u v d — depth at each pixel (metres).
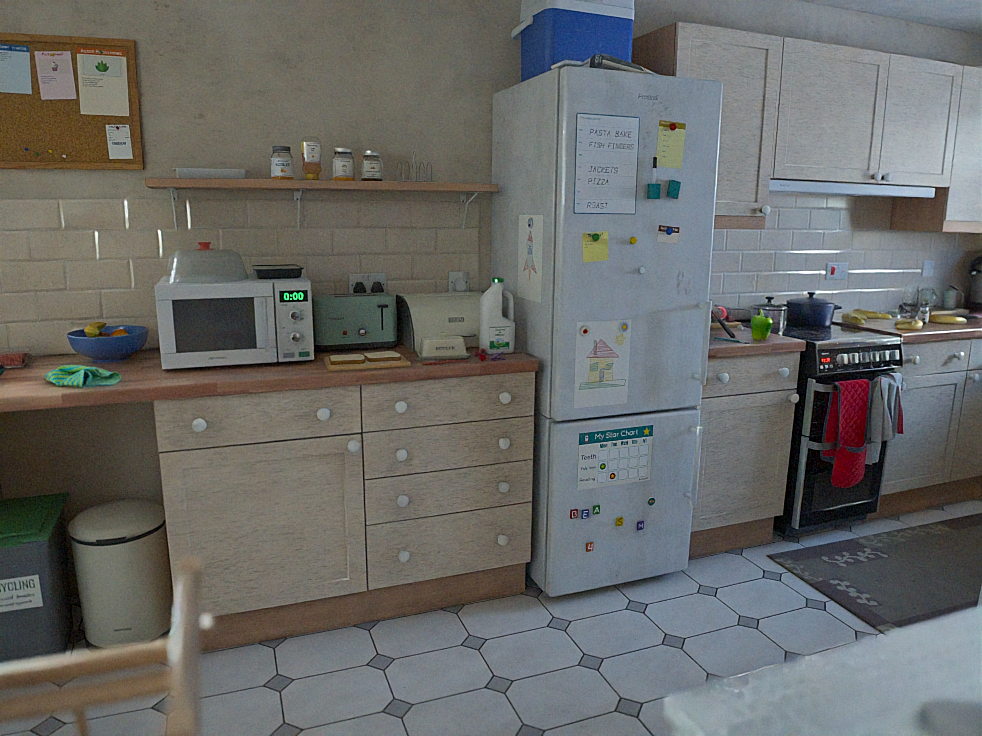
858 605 2.542
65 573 2.268
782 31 3.166
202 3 2.327
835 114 2.980
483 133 2.768
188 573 0.937
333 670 2.174
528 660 2.237
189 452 2.058
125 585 2.167
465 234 2.818
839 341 2.876
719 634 2.380
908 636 1.024
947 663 0.958
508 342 2.465
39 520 2.081
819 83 2.918
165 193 2.408
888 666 0.954
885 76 3.032
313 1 2.449
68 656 0.972
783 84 2.847
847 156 3.050
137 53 2.289
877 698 0.889
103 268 2.378
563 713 1.995
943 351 3.145
